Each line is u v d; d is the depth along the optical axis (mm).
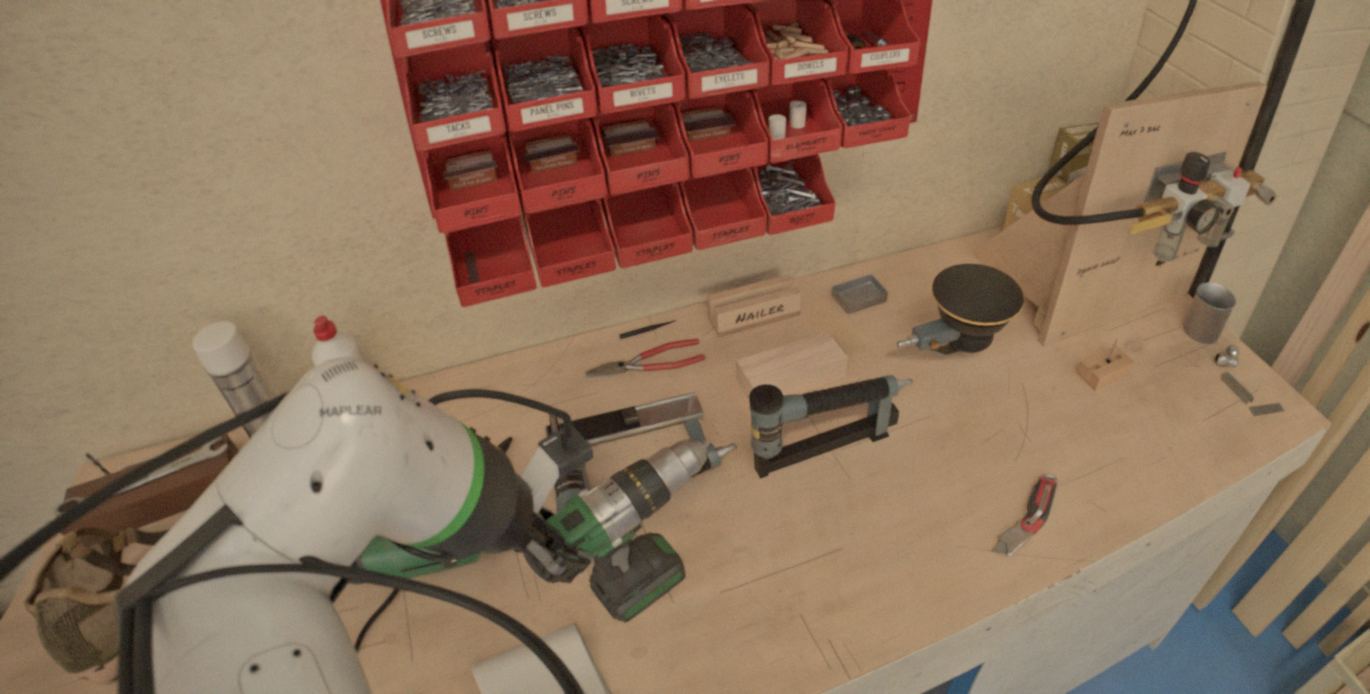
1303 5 1189
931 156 1449
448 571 926
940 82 1355
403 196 1007
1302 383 1974
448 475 499
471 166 950
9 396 872
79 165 768
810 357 1243
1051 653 1341
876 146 1373
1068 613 1223
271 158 879
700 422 1176
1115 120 1105
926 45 1274
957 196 1545
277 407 438
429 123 795
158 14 727
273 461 409
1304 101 1401
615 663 866
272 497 403
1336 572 1958
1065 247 1256
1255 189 1276
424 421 485
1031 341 1384
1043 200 1466
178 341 940
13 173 745
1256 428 1257
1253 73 1298
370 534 453
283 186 907
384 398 450
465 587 913
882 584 992
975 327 1217
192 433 1026
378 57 884
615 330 1312
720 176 1224
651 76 935
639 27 1017
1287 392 1330
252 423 960
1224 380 1337
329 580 435
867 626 943
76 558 856
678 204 1089
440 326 1156
